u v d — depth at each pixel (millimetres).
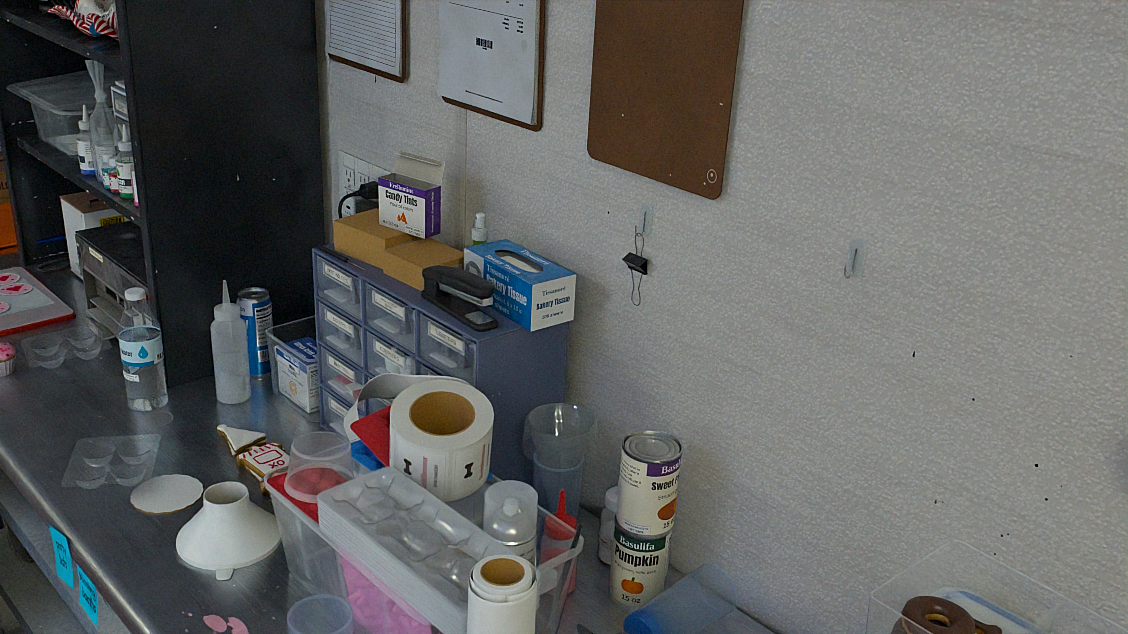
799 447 1305
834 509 1289
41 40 2225
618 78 1361
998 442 1108
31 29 2007
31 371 1919
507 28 1489
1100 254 985
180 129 1745
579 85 1434
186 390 1884
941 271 1108
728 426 1384
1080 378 1028
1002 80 1013
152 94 1695
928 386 1152
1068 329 1025
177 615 1357
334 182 1967
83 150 2004
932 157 1085
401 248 1582
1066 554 1082
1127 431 1007
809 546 1332
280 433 1769
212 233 1845
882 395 1199
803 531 1334
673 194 1357
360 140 1867
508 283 1445
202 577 1427
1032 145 1007
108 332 2039
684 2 1254
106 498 1579
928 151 1086
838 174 1171
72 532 1505
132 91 1673
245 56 1777
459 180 1680
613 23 1345
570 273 1445
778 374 1302
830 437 1267
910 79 1082
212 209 1830
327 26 1827
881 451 1218
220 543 1448
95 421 1774
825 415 1264
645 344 1462
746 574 1426
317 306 1705
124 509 1556
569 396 1611
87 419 1779
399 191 1587
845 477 1265
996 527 1133
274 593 1405
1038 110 995
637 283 1444
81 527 1513
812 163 1192
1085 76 957
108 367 1947
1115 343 995
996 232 1054
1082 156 976
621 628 1377
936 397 1149
